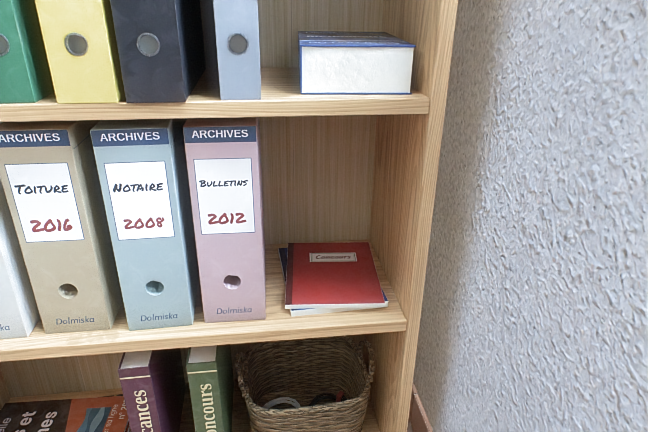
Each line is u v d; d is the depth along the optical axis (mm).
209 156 676
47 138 639
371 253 972
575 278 536
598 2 481
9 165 647
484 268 758
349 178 1005
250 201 712
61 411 1058
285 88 702
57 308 747
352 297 832
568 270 548
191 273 810
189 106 614
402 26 762
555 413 585
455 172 855
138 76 587
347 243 1010
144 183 676
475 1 748
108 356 1113
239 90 617
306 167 982
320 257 955
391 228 882
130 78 587
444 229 919
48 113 596
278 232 1036
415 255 752
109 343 749
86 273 729
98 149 646
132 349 759
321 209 1026
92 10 554
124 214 690
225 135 666
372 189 1021
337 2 859
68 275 726
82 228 698
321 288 856
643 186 434
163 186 682
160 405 871
